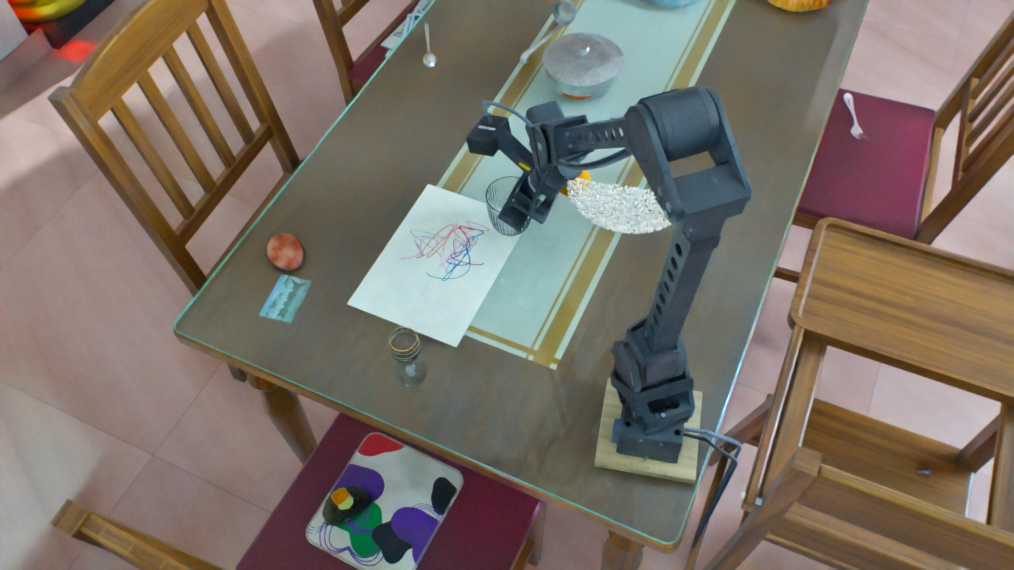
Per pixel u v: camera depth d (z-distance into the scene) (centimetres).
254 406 215.9
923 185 197.3
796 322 134.4
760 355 219.0
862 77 277.7
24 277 242.7
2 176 266.2
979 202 245.5
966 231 239.6
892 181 192.6
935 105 269.0
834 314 136.9
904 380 213.3
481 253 146.1
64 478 206.4
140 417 215.3
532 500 152.3
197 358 224.8
